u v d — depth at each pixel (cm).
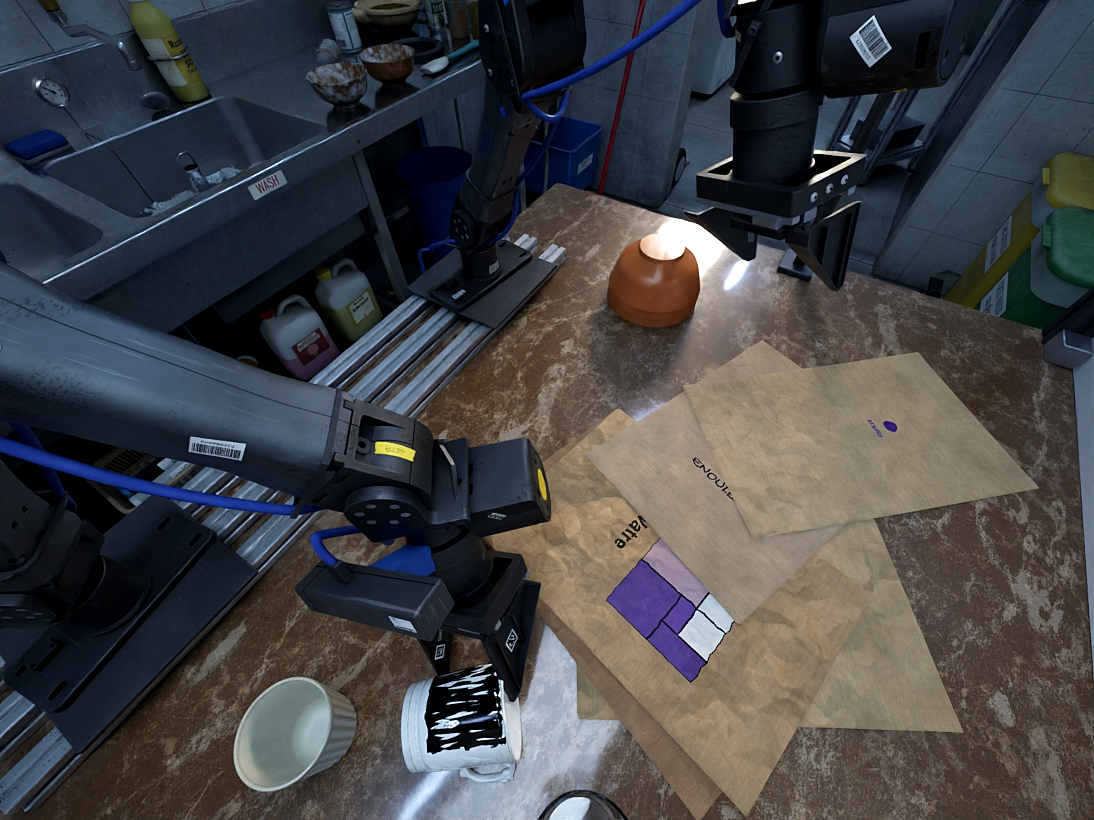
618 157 238.5
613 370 69.1
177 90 120.9
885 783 40.3
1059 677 44.9
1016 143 157.6
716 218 40.8
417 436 30.0
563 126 237.3
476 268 72.2
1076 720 42.8
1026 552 52.2
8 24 99.6
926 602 49.1
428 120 206.0
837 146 260.4
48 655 42.2
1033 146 155.9
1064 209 129.7
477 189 58.6
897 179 262.0
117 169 114.4
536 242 84.8
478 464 34.6
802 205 31.5
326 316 151.7
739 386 66.6
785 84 29.0
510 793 40.2
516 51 39.7
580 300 78.6
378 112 117.0
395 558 34.0
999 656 46.0
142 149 116.8
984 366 68.7
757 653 46.1
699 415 63.6
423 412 64.8
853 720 42.9
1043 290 121.7
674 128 214.5
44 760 39.5
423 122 204.2
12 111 103.6
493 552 41.9
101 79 113.2
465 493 31.7
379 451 28.0
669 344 72.2
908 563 51.6
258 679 45.5
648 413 64.3
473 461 34.8
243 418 22.9
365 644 47.3
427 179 193.0
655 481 57.5
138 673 42.8
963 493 56.3
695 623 47.8
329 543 53.7
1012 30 176.3
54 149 106.3
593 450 60.3
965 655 46.1
